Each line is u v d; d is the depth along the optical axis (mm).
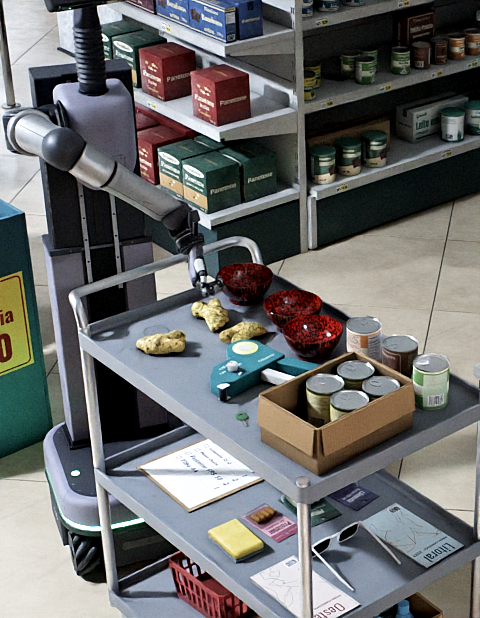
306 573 2679
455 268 5383
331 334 3074
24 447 4221
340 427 2636
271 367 2952
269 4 5086
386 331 4931
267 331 3133
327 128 5546
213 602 3292
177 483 3216
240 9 4842
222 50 4848
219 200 5122
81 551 3647
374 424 2701
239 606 3326
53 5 3039
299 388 2772
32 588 3664
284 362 2953
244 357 2958
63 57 7406
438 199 5864
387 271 5341
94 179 3001
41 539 3844
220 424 2796
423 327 4965
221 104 4968
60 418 4375
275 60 5169
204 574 3478
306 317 3080
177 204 3135
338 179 5435
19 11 8094
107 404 3780
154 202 3094
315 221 5411
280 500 3178
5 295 3978
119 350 3038
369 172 5507
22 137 3096
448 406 2884
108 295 3635
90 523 3613
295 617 2836
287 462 2688
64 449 3788
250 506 3157
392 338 2939
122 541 3663
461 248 5540
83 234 3526
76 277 3576
